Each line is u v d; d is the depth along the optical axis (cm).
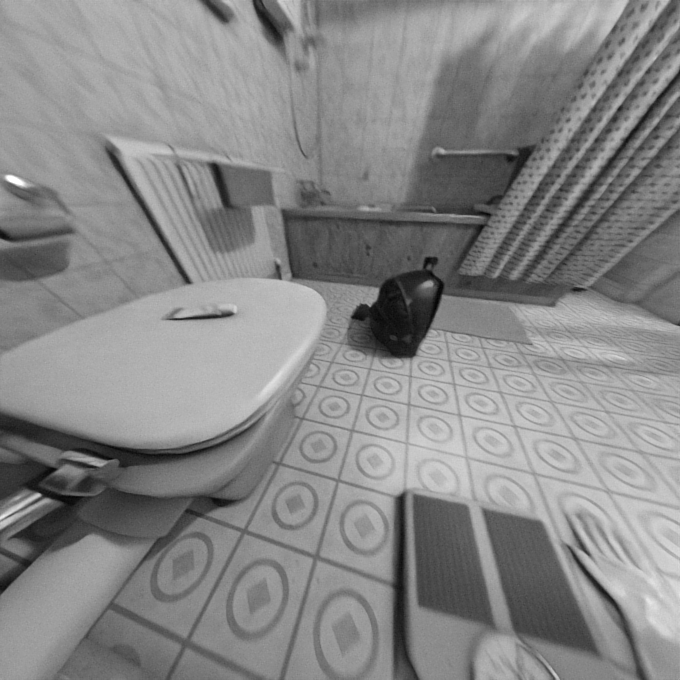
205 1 61.9
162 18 54.2
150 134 58.3
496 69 106.6
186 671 30.1
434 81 113.9
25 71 38.8
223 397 21.4
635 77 62.6
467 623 31.3
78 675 26.7
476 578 34.8
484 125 121.1
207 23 63.9
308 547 40.7
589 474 52.4
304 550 40.4
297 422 62.5
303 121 121.7
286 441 57.7
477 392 73.3
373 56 112.5
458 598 33.1
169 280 74.1
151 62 54.5
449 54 106.6
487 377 79.3
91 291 55.6
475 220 105.0
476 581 34.6
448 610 32.1
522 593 33.6
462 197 147.6
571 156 78.1
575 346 96.8
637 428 63.1
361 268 140.8
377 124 131.0
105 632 32.6
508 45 101.0
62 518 43.5
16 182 40.4
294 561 39.2
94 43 45.3
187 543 40.8
